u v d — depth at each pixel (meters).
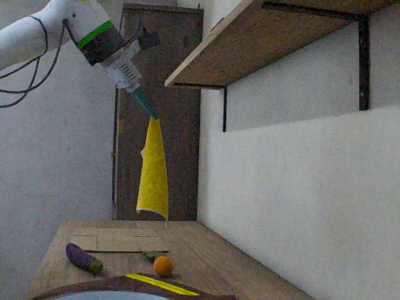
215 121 1.975
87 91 3.032
